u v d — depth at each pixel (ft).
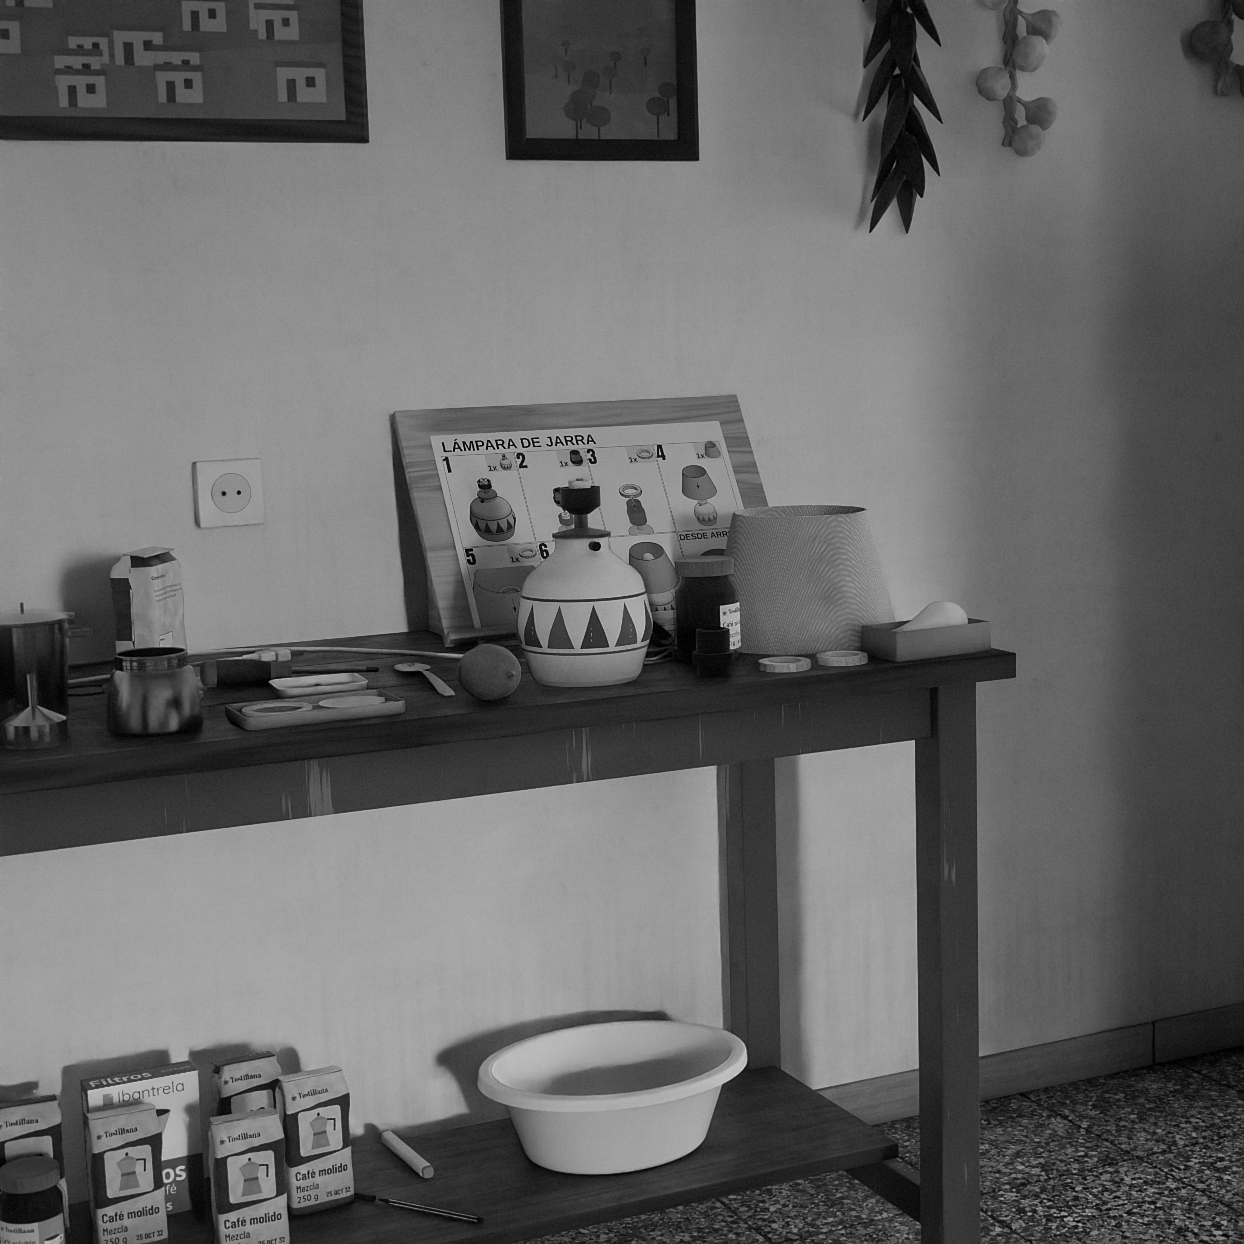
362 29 8.786
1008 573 10.542
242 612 8.912
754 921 9.819
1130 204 10.588
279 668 7.902
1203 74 10.683
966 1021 8.331
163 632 7.429
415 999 9.463
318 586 9.038
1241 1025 11.512
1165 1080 11.060
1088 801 10.923
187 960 8.993
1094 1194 9.646
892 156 9.756
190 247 8.637
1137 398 10.748
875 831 10.391
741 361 9.774
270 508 8.908
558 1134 8.616
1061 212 10.421
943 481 10.319
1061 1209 9.495
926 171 10.073
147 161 8.524
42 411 8.468
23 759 6.592
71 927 8.764
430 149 9.016
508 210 9.197
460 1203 8.467
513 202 9.203
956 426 10.312
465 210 9.114
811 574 8.241
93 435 8.564
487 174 9.137
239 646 8.924
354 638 9.066
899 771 10.410
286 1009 9.208
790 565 8.252
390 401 9.072
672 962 9.997
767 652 8.252
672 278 9.572
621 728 7.595
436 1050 9.536
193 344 8.688
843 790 10.286
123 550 8.671
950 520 10.363
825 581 8.245
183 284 8.642
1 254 8.331
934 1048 8.348
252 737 6.854
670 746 7.688
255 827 9.051
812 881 10.272
